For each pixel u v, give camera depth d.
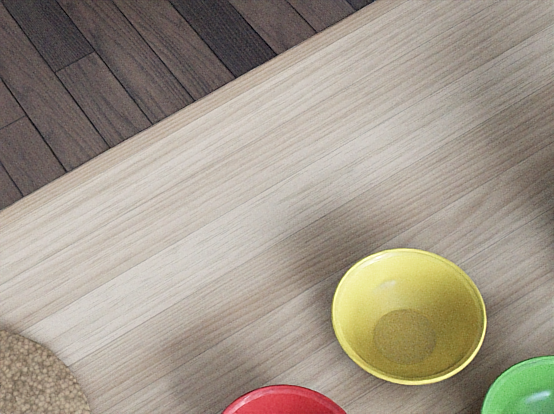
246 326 0.932
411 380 0.845
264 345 0.921
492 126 0.999
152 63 2.187
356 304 0.908
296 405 0.860
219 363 0.918
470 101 1.016
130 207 1.007
